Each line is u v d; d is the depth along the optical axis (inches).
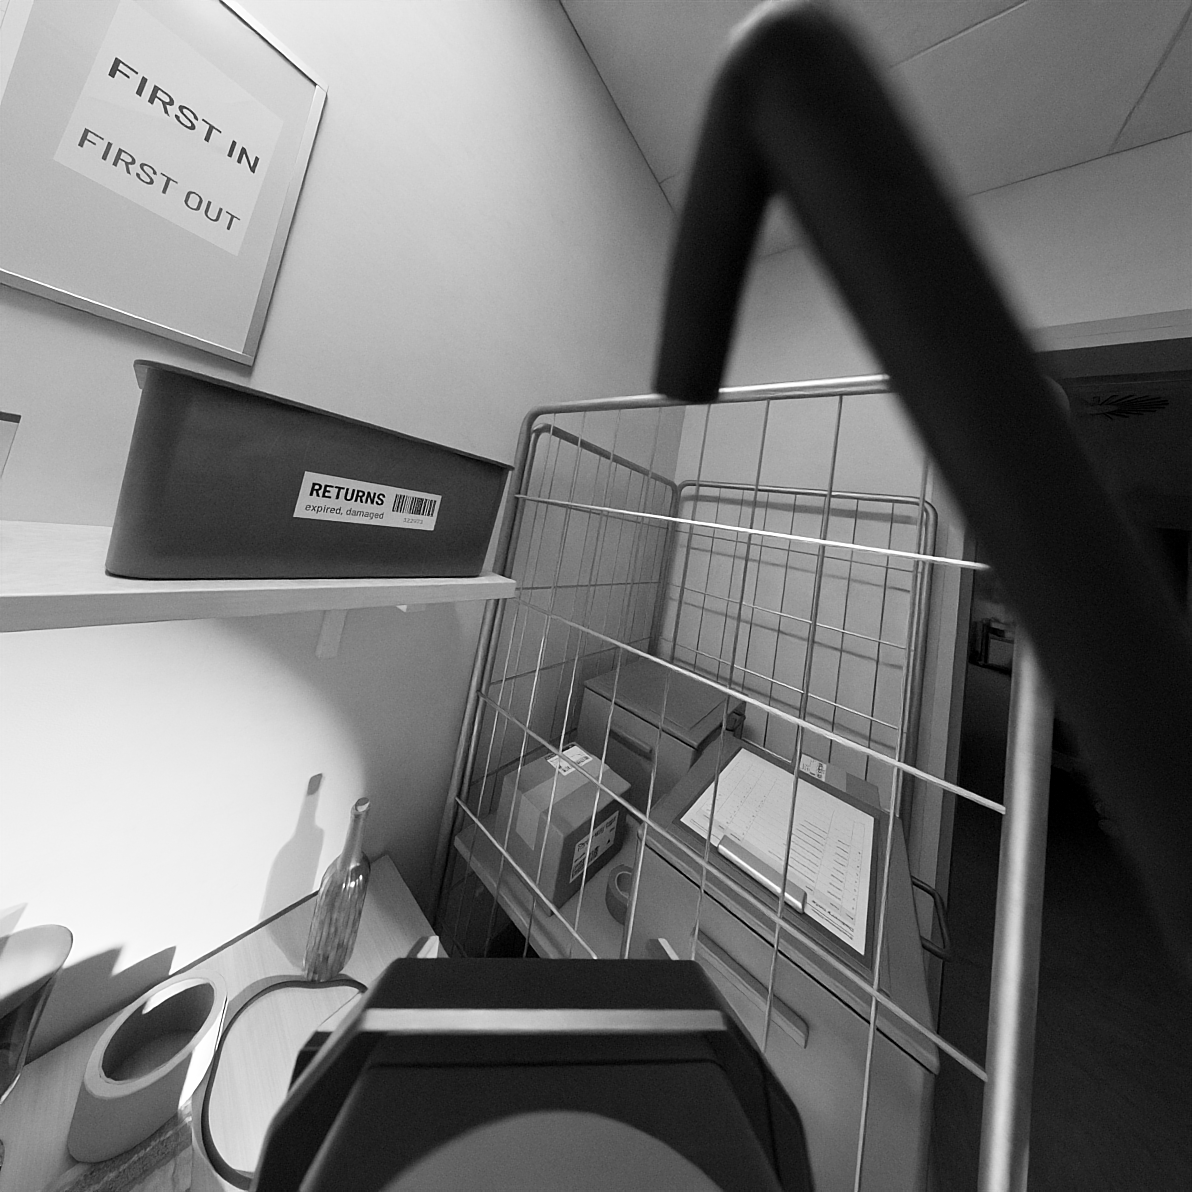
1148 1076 48.40
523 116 29.44
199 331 16.52
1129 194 33.66
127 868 16.32
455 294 26.17
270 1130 3.06
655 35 32.27
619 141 39.27
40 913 14.62
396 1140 2.52
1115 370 35.59
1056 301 35.26
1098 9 26.54
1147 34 27.26
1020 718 11.44
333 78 19.73
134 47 14.52
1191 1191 39.13
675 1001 3.67
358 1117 2.65
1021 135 34.53
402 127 22.57
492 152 27.54
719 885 17.32
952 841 37.95
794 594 44.11
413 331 24.10
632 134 40.77
